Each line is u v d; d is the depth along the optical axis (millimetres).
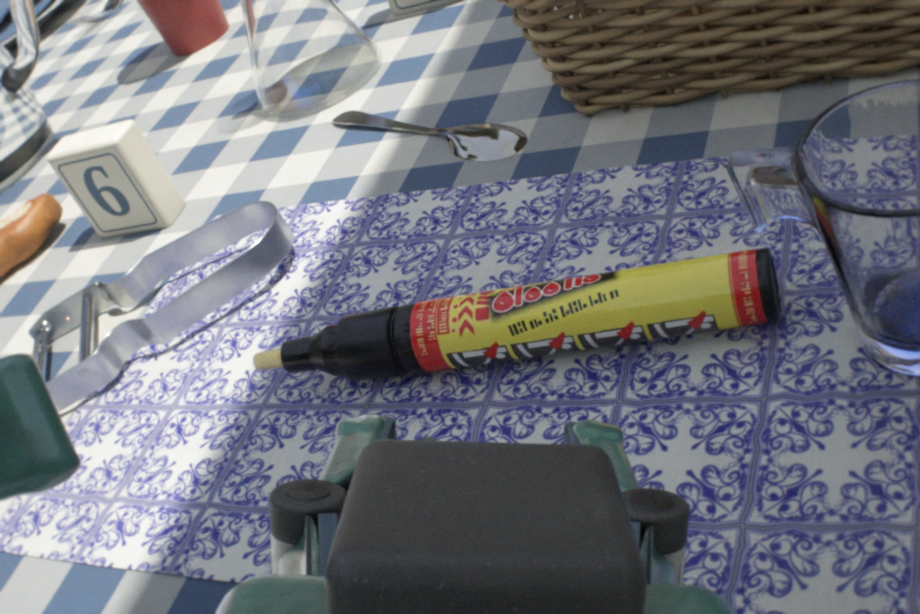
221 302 478
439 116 556
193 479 405
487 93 556
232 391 439
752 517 299
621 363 367
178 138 668
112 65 842
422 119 560
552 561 101
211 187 595
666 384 352
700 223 409
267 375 438
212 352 467
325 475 211
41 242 615
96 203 579
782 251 379
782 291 364
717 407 336
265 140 614
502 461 126
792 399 326
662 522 191
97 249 592
